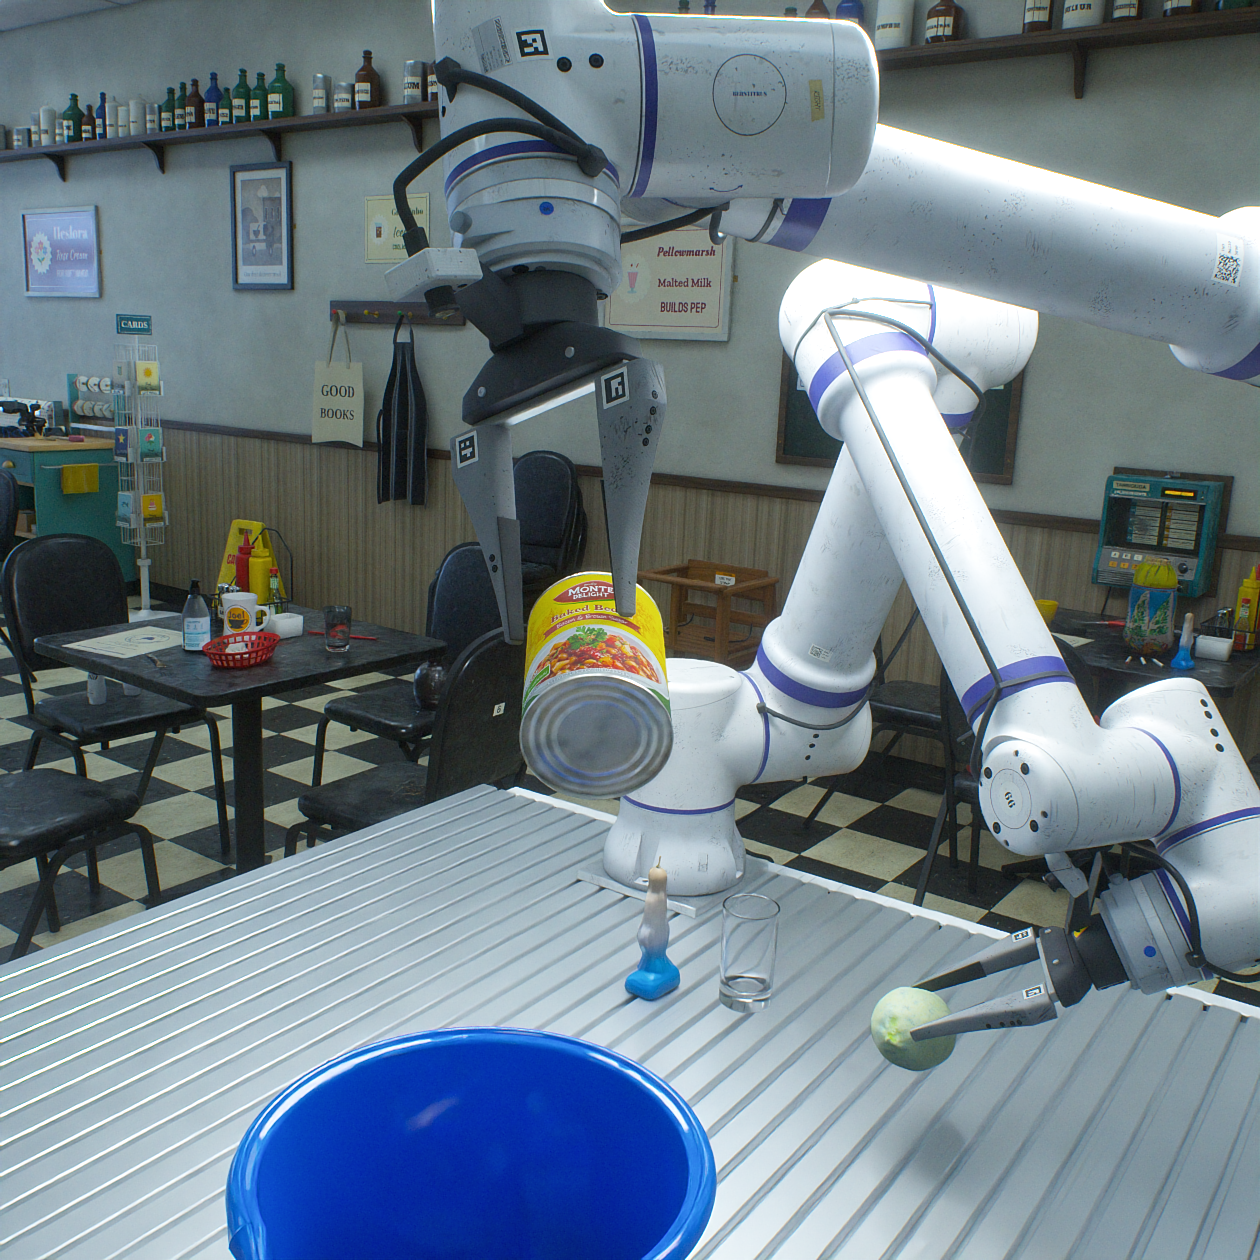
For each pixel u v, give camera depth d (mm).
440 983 1436
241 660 2952
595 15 701
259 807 3317
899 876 3783
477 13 687
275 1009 1368
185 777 4378
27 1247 997
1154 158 3802
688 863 1657
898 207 876
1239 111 3649
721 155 715
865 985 1471
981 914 3544
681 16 713
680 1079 1265
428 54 5447
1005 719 1086
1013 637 1109
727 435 4836
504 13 682
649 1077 793
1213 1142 1197
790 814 4262
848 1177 1124
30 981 1403
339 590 6309
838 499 1528
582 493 5296
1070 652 2904
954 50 3961
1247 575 3816
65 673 5640
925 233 888
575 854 1819
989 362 1390
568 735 618
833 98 709
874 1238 1047
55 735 3466
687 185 733
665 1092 779
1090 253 908
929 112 4187
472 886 1697
